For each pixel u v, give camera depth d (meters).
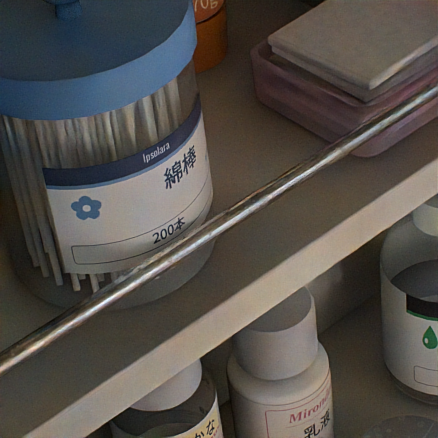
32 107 0.382
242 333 0.646
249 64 0.544
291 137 0.502
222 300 0.436
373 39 0.492
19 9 0.410
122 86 0.381
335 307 0.809
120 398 0.421
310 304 0.652
